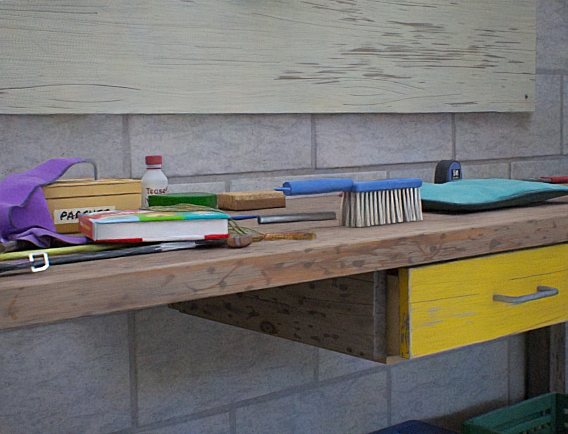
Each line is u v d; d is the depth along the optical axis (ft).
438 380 7.478
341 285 4.430
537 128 8.140
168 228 3.721
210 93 5.821
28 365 5.219
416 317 4.253
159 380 5.775
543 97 8.174
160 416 5.794
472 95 7.448
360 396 6.921
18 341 5.173
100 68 5.325
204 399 6.004
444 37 7.195
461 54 7.334
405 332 4.251
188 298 3.414
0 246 3.737
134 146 5.570
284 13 6.167
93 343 5.472
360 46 6.627
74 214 4.421
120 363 5.596
